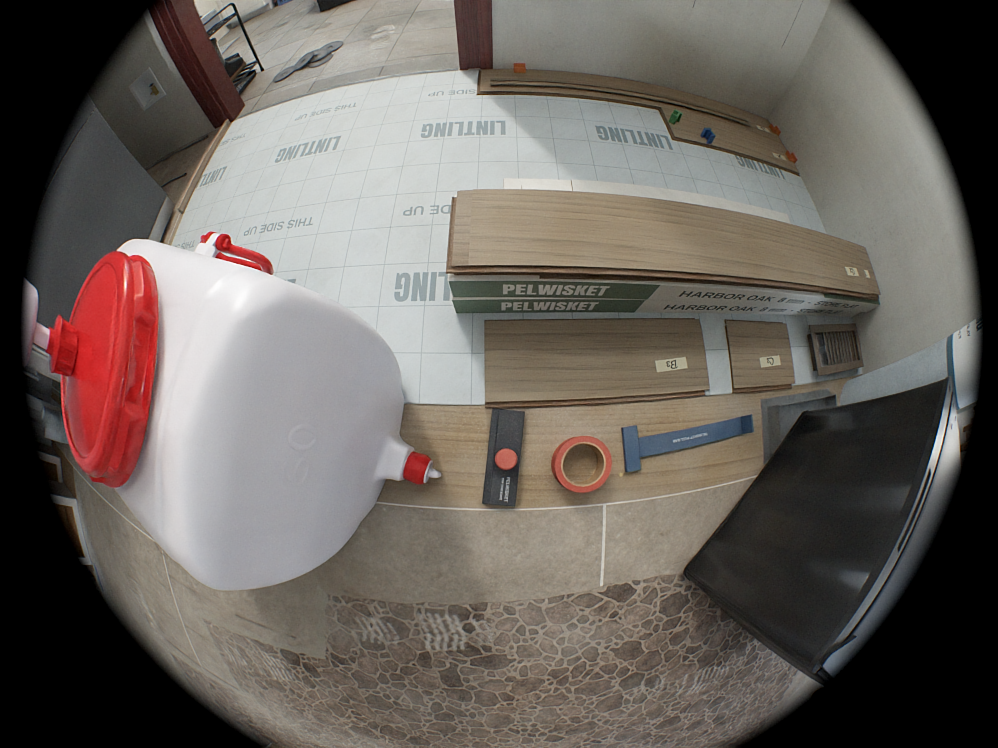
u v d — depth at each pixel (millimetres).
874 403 363
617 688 463
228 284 233
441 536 603
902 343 500
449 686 477
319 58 1106
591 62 964
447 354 711
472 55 946
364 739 367
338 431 387
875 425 325
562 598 559
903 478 187
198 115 898
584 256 580
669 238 595
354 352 392
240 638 460
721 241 597
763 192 869
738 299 648
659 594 550
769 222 620
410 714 433
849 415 424
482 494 631
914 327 445
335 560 576
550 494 630
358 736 370
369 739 370
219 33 1584
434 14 1227
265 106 1025
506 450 600
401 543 596
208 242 309
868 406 378
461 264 584
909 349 467
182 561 156
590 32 839
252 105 1042
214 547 181
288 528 292
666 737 353
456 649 517
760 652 442
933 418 174
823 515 317
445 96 963
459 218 612
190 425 184
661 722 390
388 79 1012
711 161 895
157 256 245
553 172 854
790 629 198
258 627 488
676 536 593
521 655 512
